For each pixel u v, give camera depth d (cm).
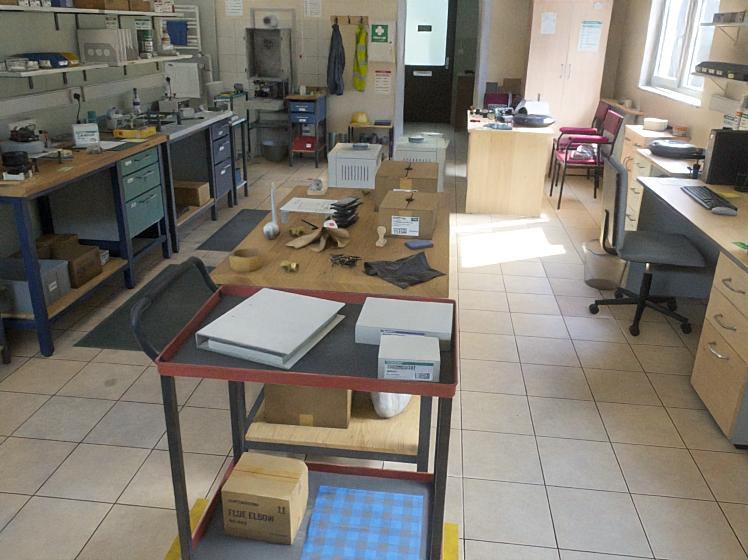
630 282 392.8
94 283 346.7
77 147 363.1
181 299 376.1
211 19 738.2
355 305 181.2
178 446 152.4
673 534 208.8
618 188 324.0
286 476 179.4
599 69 673.4
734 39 420.1
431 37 1035.0
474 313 366.3
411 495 195.8
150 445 247.2
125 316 353.2
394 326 157.8
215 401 276.5
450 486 228.4
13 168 282.0
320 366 148.6
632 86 646.8
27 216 286.1
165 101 514.1
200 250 458.5
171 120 480.4
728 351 253.3
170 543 201.2
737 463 243.8
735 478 235.6
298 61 746.8
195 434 254.2
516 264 443.7
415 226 230.8
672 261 328.3
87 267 346.7
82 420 261.8
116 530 205.9
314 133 775.5
